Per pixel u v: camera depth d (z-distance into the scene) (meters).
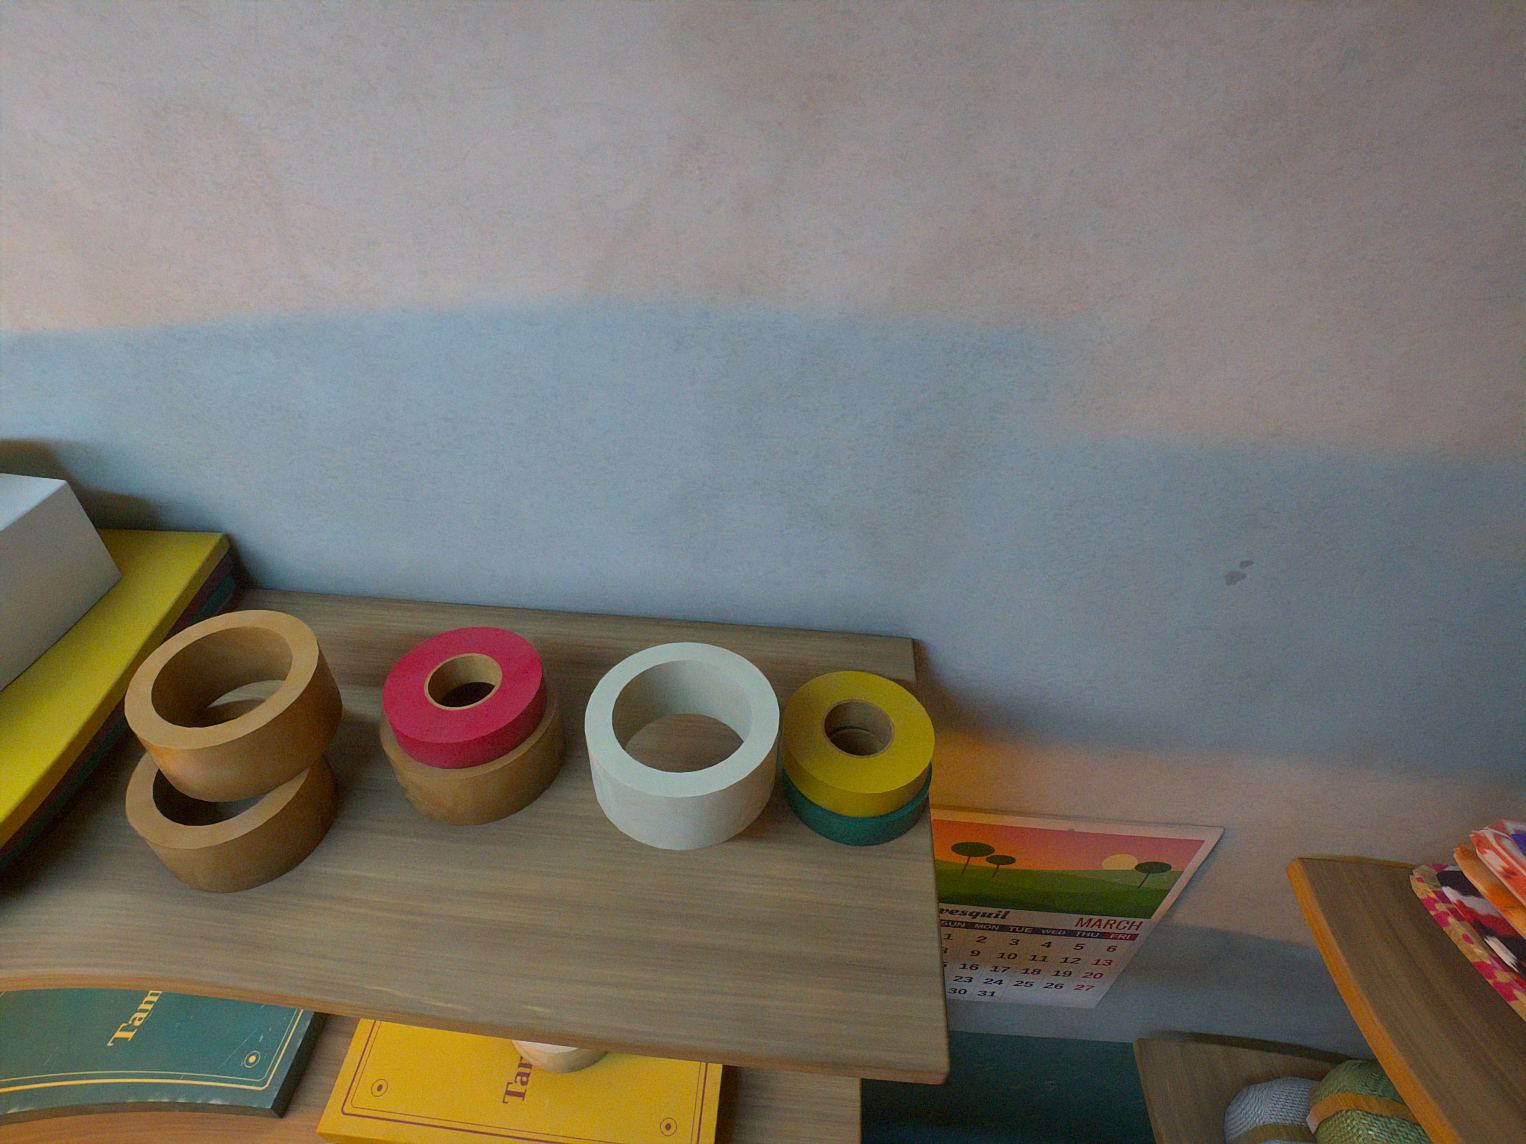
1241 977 0.939
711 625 0.637
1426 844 0.743
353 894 0.474
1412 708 0.635
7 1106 0.711
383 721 0.507
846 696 0.524
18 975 0.441
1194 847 0.772
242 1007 0.752
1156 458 0.517
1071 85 0.391
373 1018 0.438
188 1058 0.721
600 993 0.435
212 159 0.453
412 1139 0.655
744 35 0.393
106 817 0.506
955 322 0.474
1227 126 0.394
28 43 0.429
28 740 0.482
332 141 0.441
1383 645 0.596
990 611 0.612
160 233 0.484
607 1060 0.705
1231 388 0.482
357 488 0.596
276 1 0.400
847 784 0.476
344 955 0.447
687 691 0.500
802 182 0.433
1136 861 0.795
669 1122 0.669
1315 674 0.621
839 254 0.455
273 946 0.449
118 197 0.472
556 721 0.520
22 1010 0.758
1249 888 0.818
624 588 0.634
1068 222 0.433
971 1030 1.092
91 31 0.420
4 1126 0.727
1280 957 0.902
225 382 0.548
